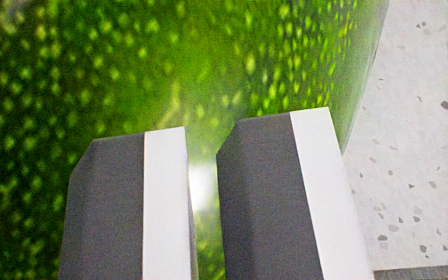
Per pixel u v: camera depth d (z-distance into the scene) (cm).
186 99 11.0
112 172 8.8
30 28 10.3
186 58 11.0
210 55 11.1
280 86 11.8
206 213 11.3
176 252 7.9
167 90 10.9
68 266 8.1
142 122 10.7
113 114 10.6
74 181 9.1
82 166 9.1
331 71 12.6
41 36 10.4
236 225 8.3
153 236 8.0
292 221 8.0
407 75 21.6
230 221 8.4
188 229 8.1
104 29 10.6
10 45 10.3
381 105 22.2
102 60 10.5
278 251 7.8
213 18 11.2
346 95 13.2
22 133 10.3
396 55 21.5
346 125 13.5
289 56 11.9
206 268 11.6
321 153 8.8
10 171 10.3
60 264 8.3
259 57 11.6
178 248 7.9
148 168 8.8
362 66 13.6
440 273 24.2
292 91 12.0
